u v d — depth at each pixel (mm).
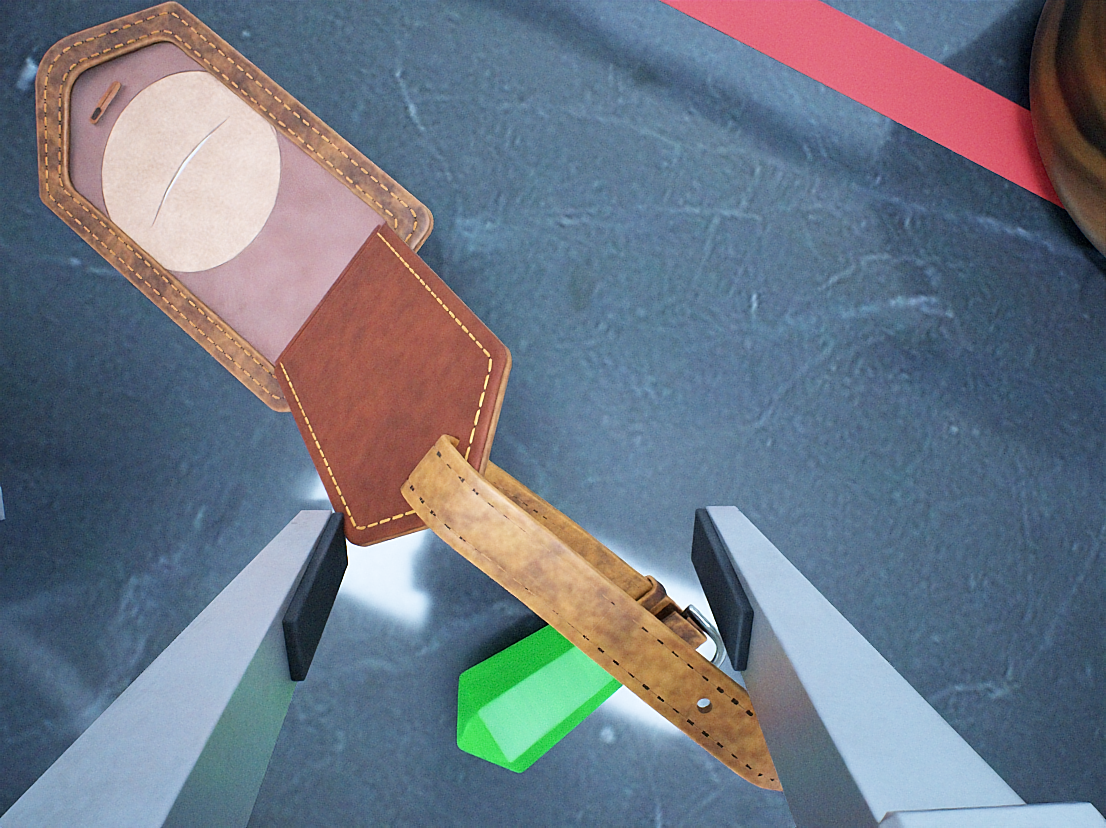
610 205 298
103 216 191
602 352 292
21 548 265
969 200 314
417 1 298
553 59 301
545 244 294
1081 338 313
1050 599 301
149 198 191
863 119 312
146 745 80
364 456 141
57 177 191
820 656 97
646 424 291
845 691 91
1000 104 319
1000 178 316
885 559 296
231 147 187
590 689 251
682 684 118
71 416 271
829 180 308
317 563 121
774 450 295
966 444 304
